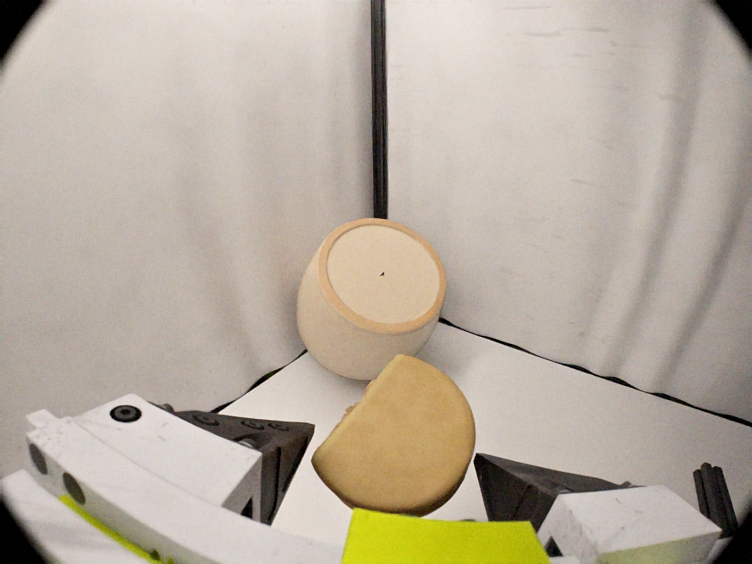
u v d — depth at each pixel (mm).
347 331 325
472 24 346
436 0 359
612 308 394
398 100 490
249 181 356
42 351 182
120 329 259
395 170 557
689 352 320
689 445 265
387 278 356
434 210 542
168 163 260
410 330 326
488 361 504
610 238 364
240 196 355
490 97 390
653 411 338
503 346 538
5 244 141
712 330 285
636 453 283
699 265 275
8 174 131
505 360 503
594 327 427
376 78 468
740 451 225
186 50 227
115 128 203
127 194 237
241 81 294
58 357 198
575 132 335
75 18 130
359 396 442
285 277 461
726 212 229
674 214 288
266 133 357
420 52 418
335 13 358
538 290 471
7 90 110
